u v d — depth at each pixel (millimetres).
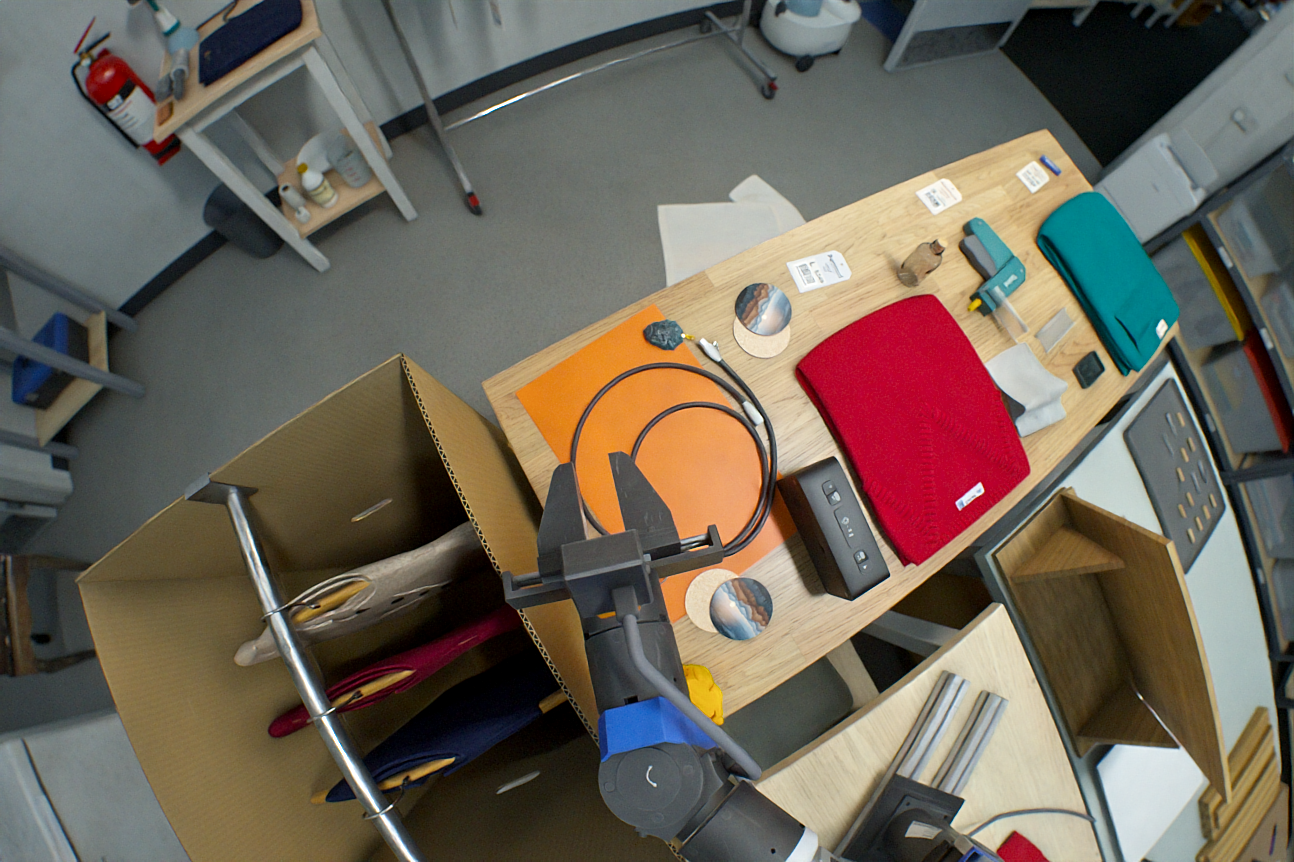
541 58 1762
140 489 1366
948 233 700
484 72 1688
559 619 455
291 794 478
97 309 1268
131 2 570
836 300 660
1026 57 2131
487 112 1533
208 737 410
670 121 1797
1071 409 648
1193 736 383
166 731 355
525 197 1687
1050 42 2219
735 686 546
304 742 569
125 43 721
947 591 1451
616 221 1679
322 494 565
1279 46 757
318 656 725
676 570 340
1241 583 656
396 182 1450
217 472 373
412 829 593
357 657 836
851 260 676
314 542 715
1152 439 709
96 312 1273
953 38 1844
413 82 1549
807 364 616
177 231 1388
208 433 1437
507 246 1640
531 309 1592
